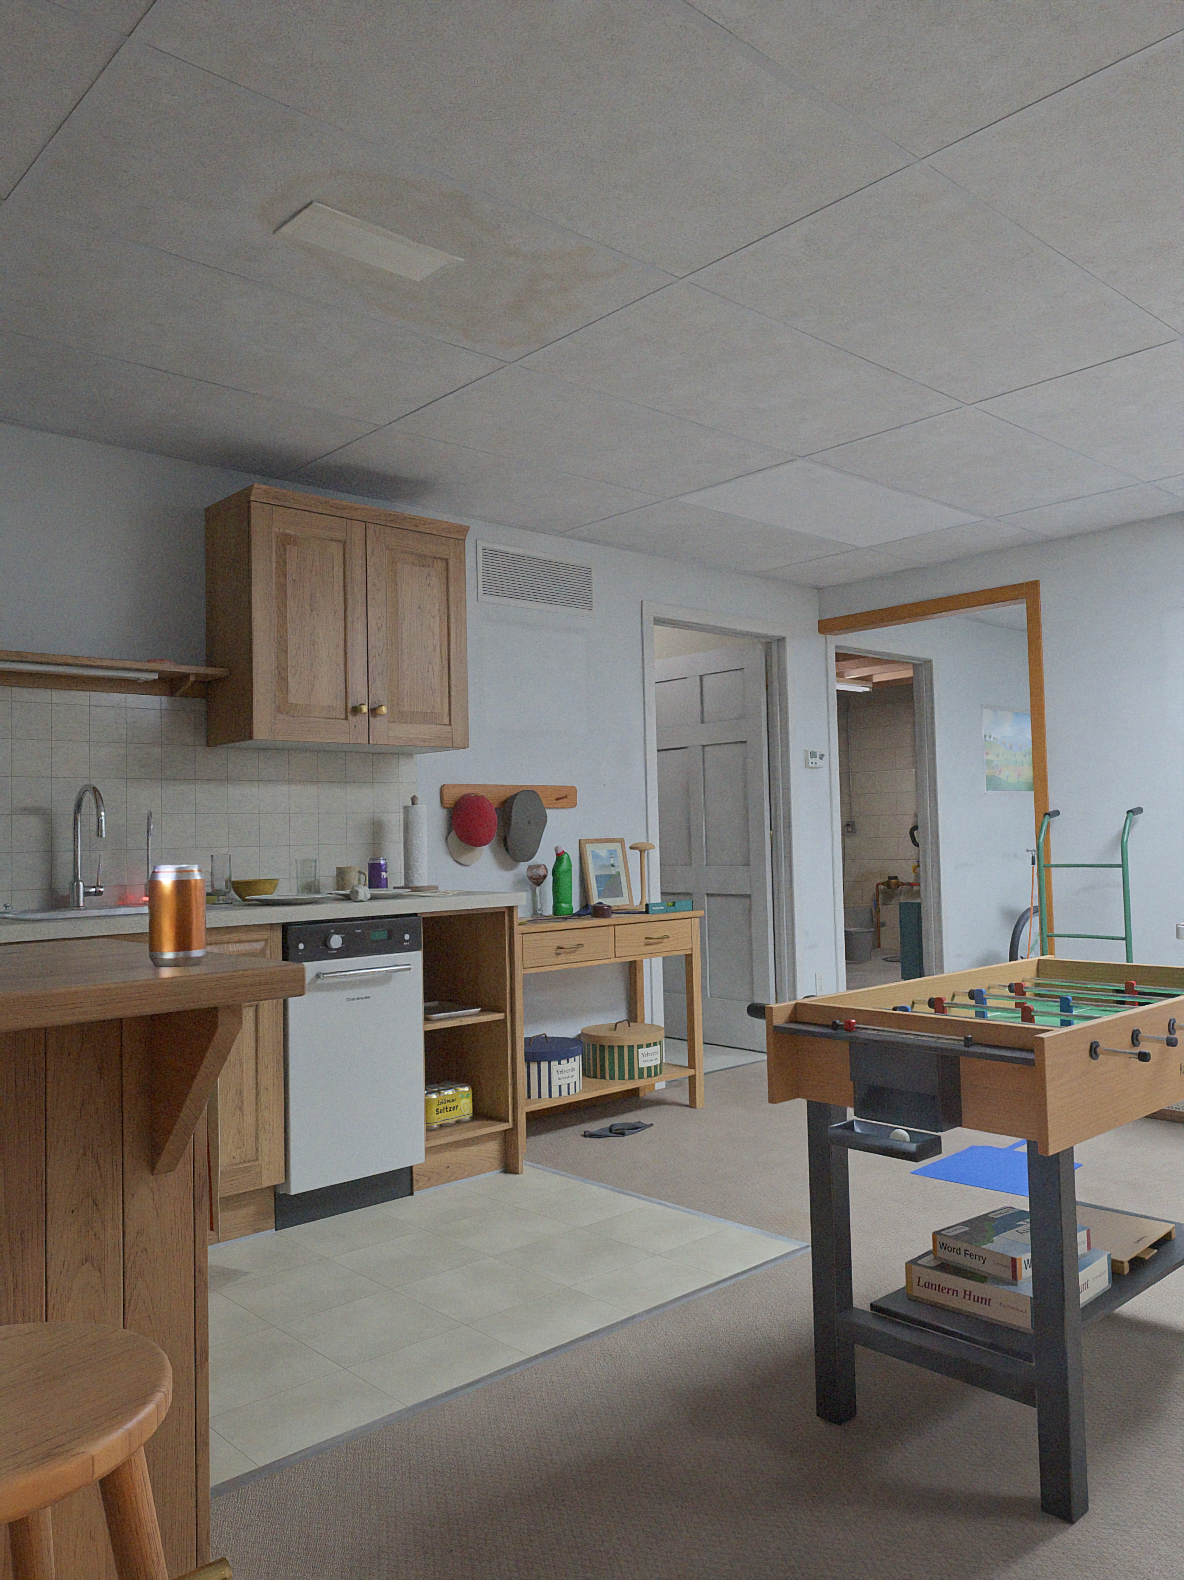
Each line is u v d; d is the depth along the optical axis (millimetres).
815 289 2707
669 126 2071
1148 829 4809
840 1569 1743
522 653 4697
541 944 4191
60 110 1985
